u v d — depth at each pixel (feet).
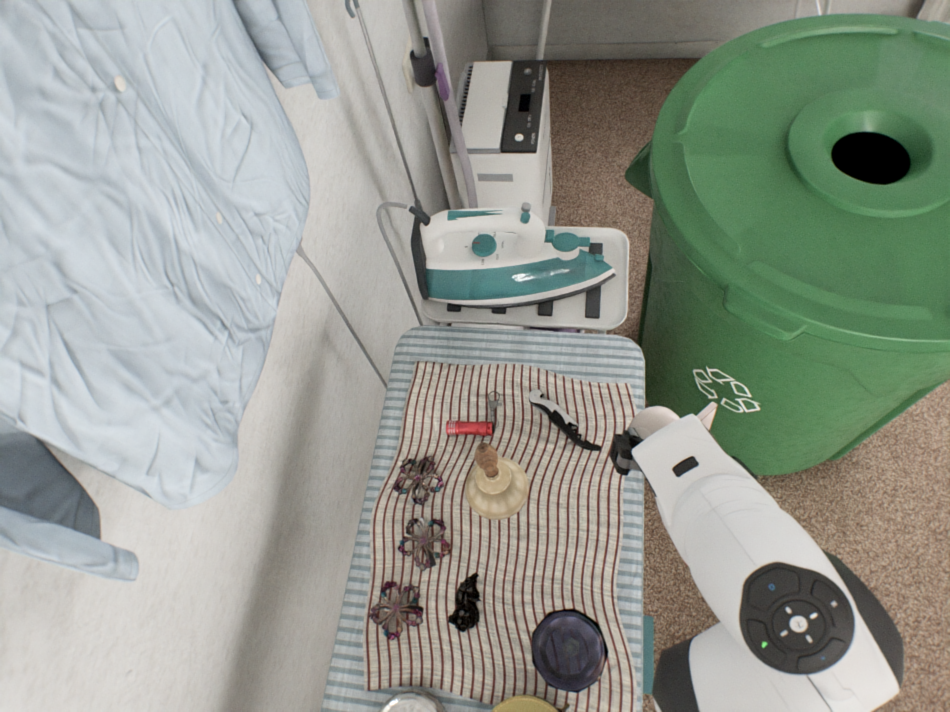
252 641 2.935
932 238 3.189
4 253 1.190
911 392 4.001
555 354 3.061
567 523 2.685
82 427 1.412
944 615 4.851
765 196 3.426
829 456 5.279
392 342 4.805
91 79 1.367
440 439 2.926
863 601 1.508
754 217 3.372
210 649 2.595
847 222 3.291
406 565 2.683
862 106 3.574
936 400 5.611
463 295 3.261
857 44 3.862
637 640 2.458
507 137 5.246
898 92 3.592
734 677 1.554
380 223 3.092
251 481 2.848
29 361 1.241
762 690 1.519
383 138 4.353
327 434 3.671
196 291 1.774
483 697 2.422
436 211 5.930
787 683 1.507
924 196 3.254
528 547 2.659
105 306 1.467
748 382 4.059
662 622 5.055
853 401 3.894
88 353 1.375
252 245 2.124
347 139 3.728
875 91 3.614
